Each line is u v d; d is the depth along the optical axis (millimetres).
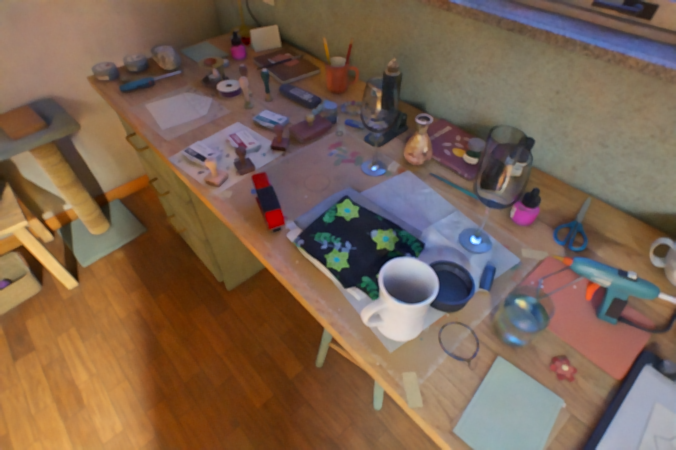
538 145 907
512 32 820
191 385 1294
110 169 1807
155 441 1178
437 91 1046
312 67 1253
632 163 776
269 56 1309
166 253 1683
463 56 934
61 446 1168
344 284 669
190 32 1711
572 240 759
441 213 815
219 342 1400
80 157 1684
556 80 803
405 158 909
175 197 1234
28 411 1236
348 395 1274
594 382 575
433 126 1021
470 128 1027
